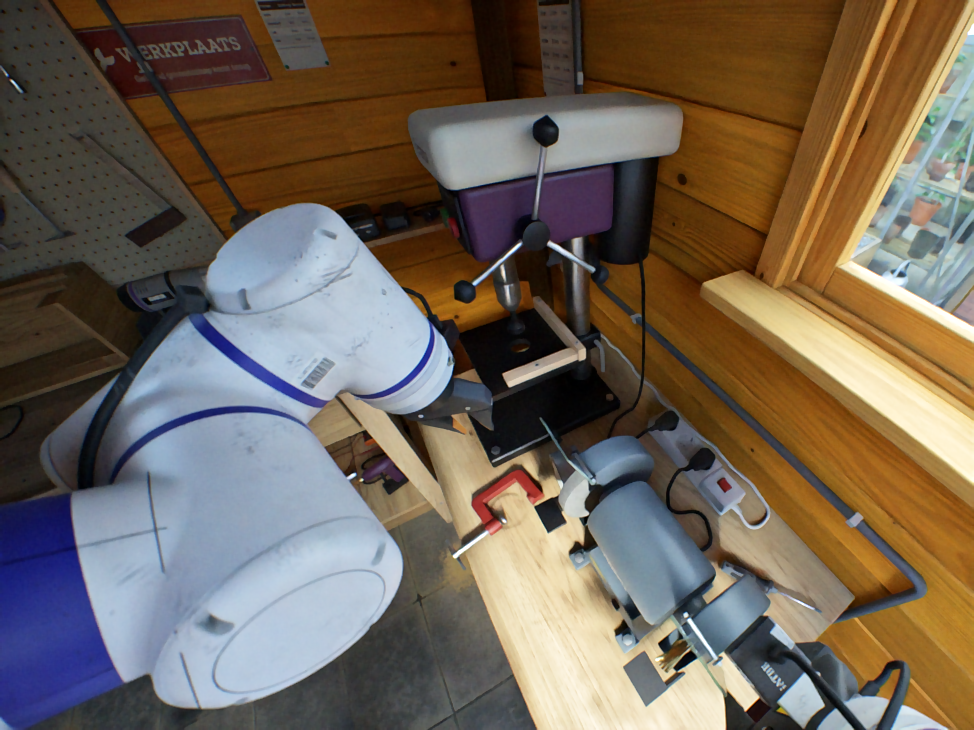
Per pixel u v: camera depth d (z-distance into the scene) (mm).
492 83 855
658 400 852
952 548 404
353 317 231
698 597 436
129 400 172
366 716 1024
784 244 430
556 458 621
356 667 1107
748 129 413
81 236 721
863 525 495
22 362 767
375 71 847
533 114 372
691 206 547
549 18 626
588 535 639
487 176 380
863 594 562
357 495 192
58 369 753
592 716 468
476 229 430
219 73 701
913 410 333
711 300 469
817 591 580
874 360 380
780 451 582
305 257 195
